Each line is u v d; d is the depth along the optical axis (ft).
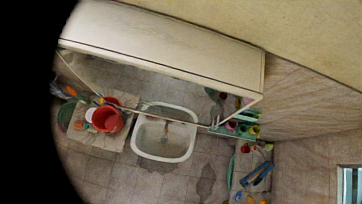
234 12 1.189
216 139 7.112
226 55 1.316
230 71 1.274
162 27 1.211
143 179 5.658
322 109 2.576
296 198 4.404
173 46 1.184
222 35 1.379
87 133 3.361
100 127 3.205
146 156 3.705
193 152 6.608
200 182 6.285
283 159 5.522
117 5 1.148
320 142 4.211
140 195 5.429
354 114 2.562
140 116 3.972
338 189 3.314
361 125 3.039
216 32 1.412
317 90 2.025
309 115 2.931
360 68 1.503
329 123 3.201
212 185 6.388
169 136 4.459
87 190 4.820
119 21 1.108
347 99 2.108
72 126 3.277
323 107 2.494
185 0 1.141
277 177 5.543
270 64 1.680
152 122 4.059
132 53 1.060
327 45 1.326
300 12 1.087
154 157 3.757
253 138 3.997
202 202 6.036
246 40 1.451
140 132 4.054
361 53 1.311
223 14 1.221
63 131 4.332
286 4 1.051
